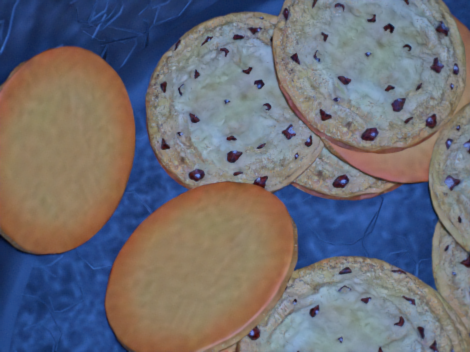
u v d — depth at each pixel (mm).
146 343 547
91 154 579
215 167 592
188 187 599
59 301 585
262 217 563
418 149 585
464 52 598
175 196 601
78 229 581
